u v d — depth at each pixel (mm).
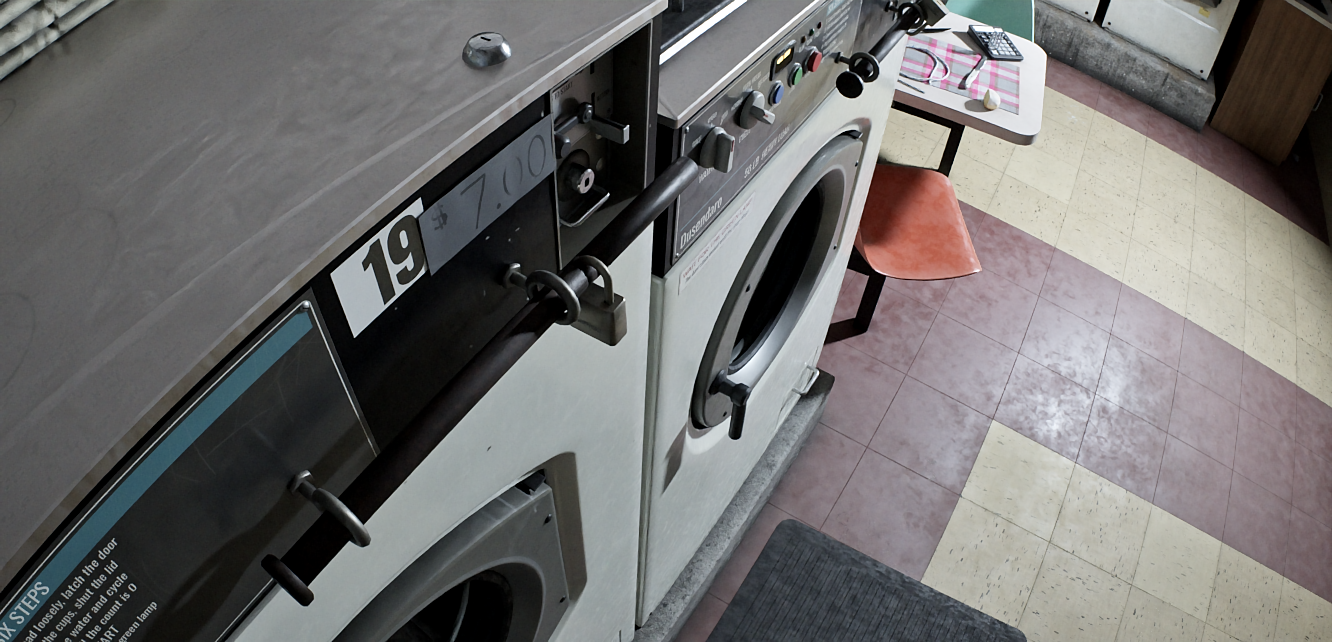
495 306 562
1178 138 3405
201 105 462
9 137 450
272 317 371
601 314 566
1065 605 1882
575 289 547
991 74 2174
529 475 781
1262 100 3226
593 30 518
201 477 363
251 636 449
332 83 474
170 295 354
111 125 452
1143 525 2034
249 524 412
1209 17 3154
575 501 901
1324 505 2041
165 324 342
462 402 483
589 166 648
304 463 439
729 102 760
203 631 404
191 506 363
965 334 2491
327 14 537
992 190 2981
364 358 454
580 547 999
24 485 277
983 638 1826
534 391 673
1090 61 3646
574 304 531
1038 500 2098
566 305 533
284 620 478
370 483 439
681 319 926
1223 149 3402
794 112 951
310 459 443
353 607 555
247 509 406
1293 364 2461
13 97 488
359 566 540
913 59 2185
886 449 2205
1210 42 3224
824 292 1674
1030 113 2057
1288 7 2817
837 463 2172
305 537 413
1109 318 2568
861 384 2350
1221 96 3419
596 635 1308
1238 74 3241
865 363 2401
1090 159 3188
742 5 815
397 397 502
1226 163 3318
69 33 553
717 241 911
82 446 294
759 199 980
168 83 483
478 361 499
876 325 2501
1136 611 1856
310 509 462
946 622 1859
